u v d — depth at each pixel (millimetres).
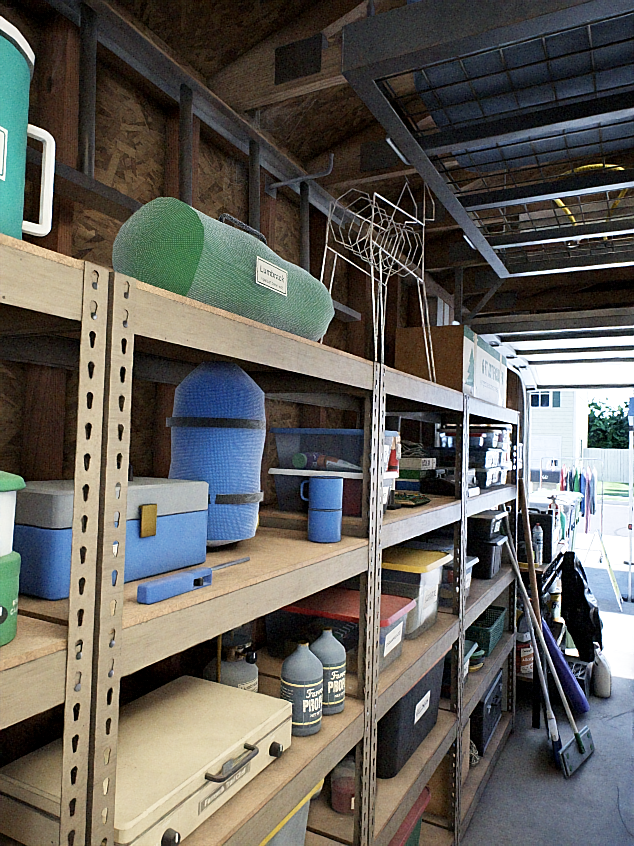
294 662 1378
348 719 1449
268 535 1569
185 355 1461
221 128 1687
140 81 1557
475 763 2808
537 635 3379
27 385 1292
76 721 732
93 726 761
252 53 1771
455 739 2358
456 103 858
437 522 2073
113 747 785
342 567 1402
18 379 1290
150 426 1643
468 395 2432
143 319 830
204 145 1837
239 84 1787
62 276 712
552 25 652
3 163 700
